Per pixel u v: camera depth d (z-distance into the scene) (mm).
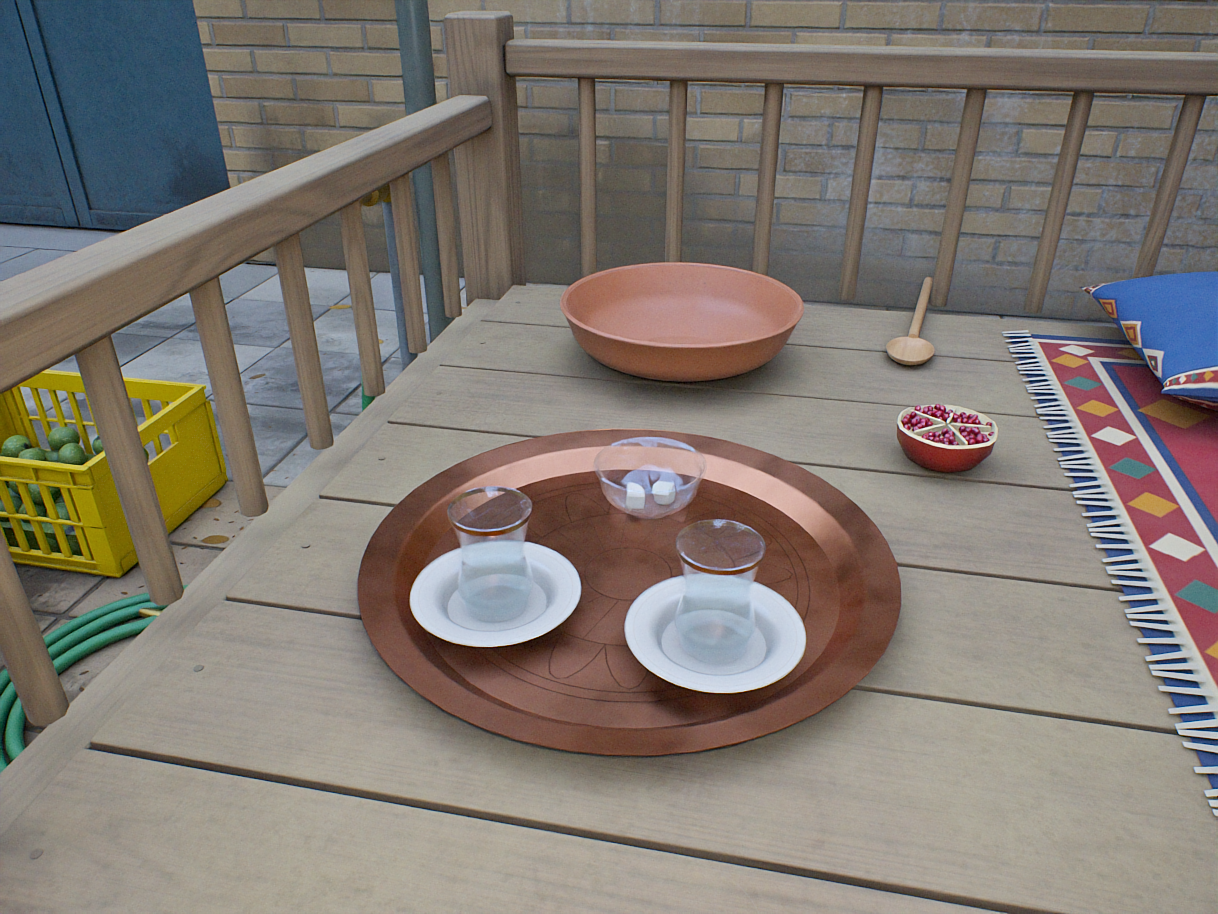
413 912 436
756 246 1178
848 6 2168
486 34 1095
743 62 1063
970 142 1067
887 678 577
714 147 2385
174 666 585
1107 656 595
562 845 469
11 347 469
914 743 529
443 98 2467
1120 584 661
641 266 1083
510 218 1209
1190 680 571
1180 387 829
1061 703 558
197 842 470
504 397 931
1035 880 452
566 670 578
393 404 971
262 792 498
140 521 605
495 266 1236
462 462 770
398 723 542
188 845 469
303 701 558
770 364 1006
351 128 2559
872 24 2176
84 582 1416
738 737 505
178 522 1539
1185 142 1022
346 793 505
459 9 2349
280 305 2499
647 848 475
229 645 602
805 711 522
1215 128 2135
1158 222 1067
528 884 449
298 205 721
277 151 2637
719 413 900
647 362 892
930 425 797
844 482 786
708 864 459
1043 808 489
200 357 2188
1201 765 515
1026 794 497
